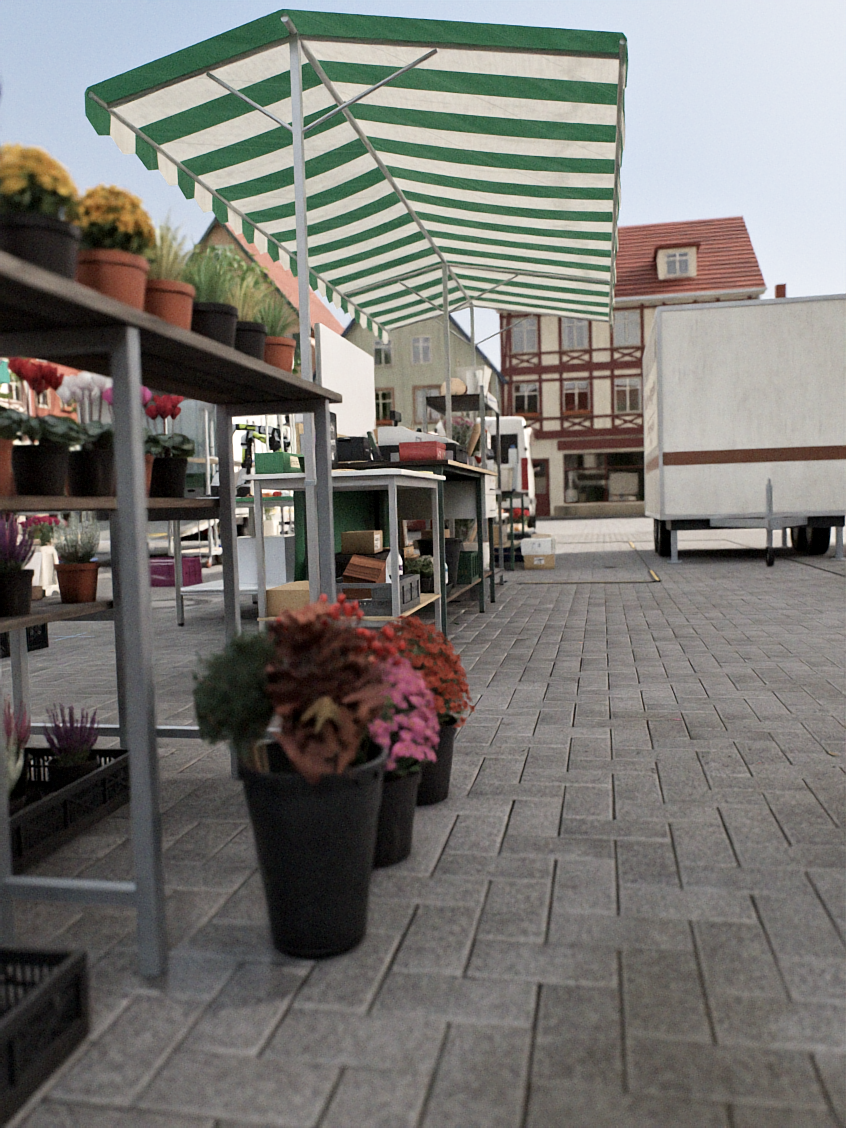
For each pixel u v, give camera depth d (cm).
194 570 837.9
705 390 908.7
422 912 145.7
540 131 360.7
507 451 1830.0
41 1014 105.3
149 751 126.4
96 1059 108.8
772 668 344.7
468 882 156.9
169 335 132.4
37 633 451.3
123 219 133.7
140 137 349.0
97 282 133.7
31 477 162.5
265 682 130.1
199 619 558.6
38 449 161.7
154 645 452.4
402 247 557.5
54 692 338.4
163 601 682.1
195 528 1209.5
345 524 509.0
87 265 133.3
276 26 305.7
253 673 126.6
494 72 317.5
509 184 424.9
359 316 669.7
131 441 123.5
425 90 341.2
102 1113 99.2
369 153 418.1
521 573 854.4
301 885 128.8
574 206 444.4
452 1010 117.4
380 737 157.8
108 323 121.9
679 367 912.3
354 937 133.5
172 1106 99.9
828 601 557.1
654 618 500.4
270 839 129.2
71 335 124.3
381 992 122.4
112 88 316.7
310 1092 101.6
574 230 485.4
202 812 197.9
